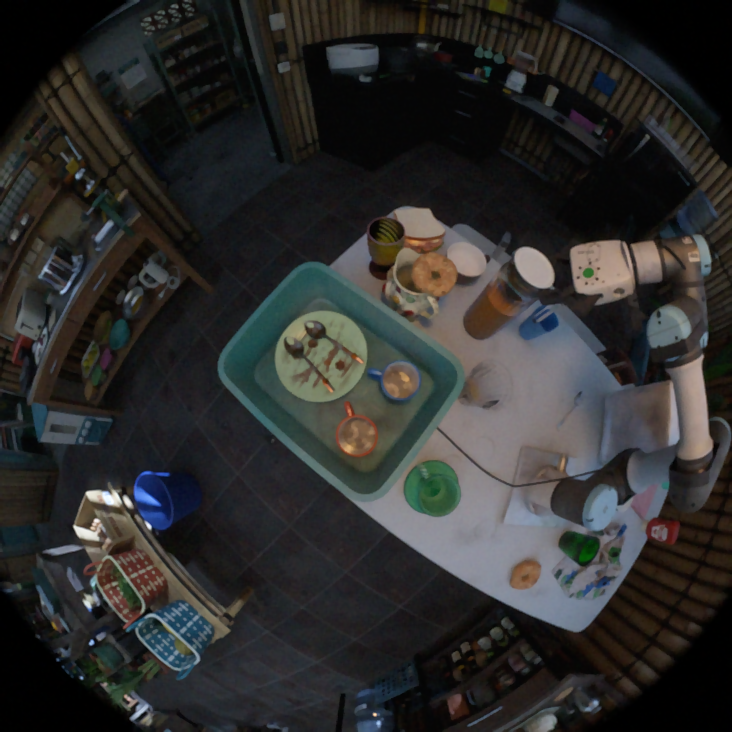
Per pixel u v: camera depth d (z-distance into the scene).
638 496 0.445
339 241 1.530
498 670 0.463
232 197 1.693
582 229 1.479
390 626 0.959
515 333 0.589
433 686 0.624
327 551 1.096
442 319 0.599
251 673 0.780
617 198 1.019
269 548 1.094
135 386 1.316
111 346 1.026
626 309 0.293
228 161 1.860
